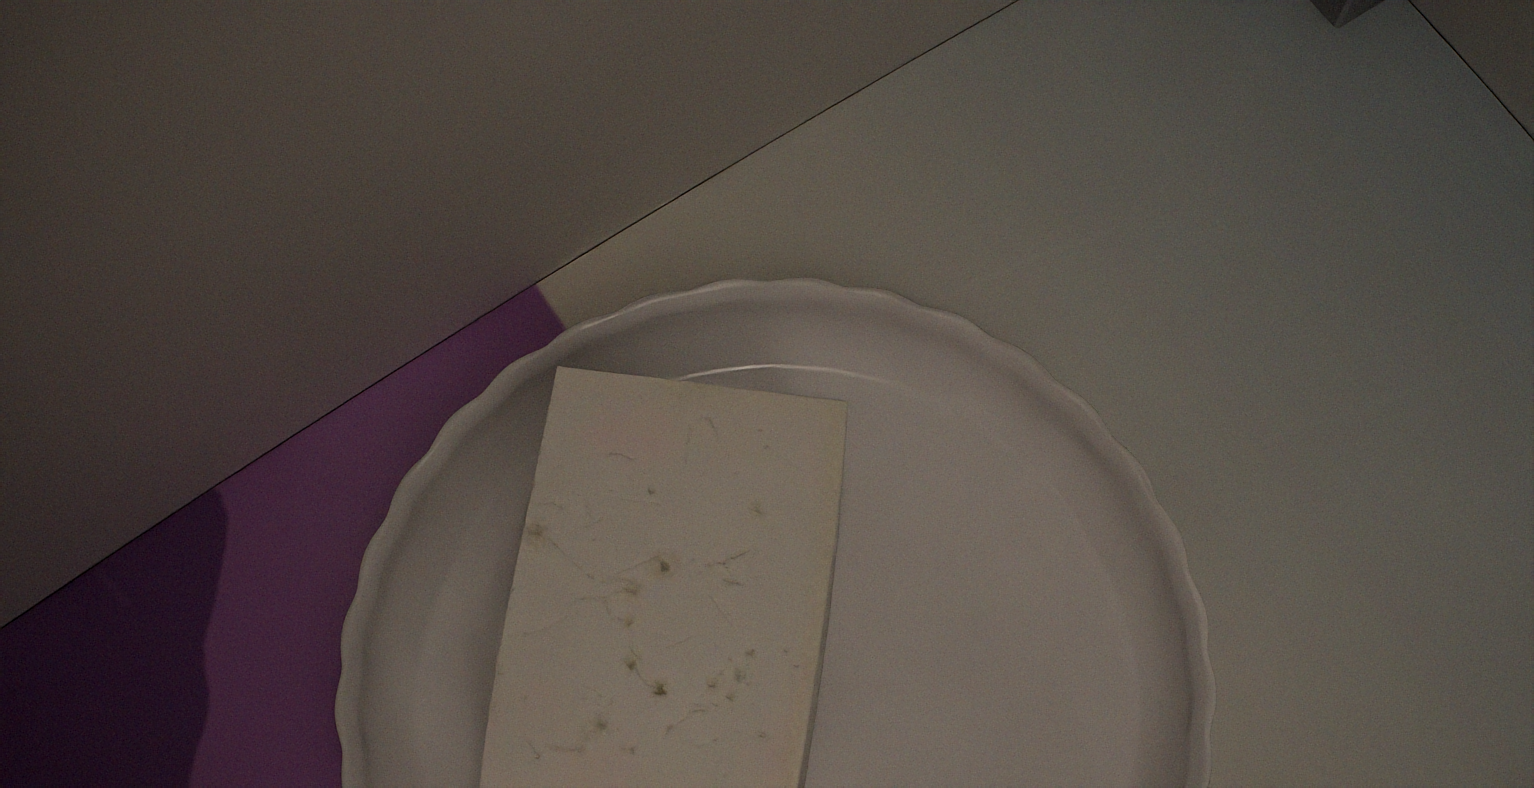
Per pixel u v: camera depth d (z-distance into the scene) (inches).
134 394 20.25
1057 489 23.33
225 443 22.70
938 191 25.03
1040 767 22.17
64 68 14.88
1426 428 23.94
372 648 21.88
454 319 23.89
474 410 22.31
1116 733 22.32
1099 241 24.80
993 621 22.78
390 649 22.24
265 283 20.12
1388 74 25.81
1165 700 22.18
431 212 21.17
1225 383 24.12
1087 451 22.76
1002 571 23.00
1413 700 22.69
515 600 19.28
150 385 20.32
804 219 24.86
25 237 16.49
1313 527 23.46
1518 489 23.66
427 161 20.15
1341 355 24.28
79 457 20.59
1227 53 25.87
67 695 22.52
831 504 19.73
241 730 22.42
